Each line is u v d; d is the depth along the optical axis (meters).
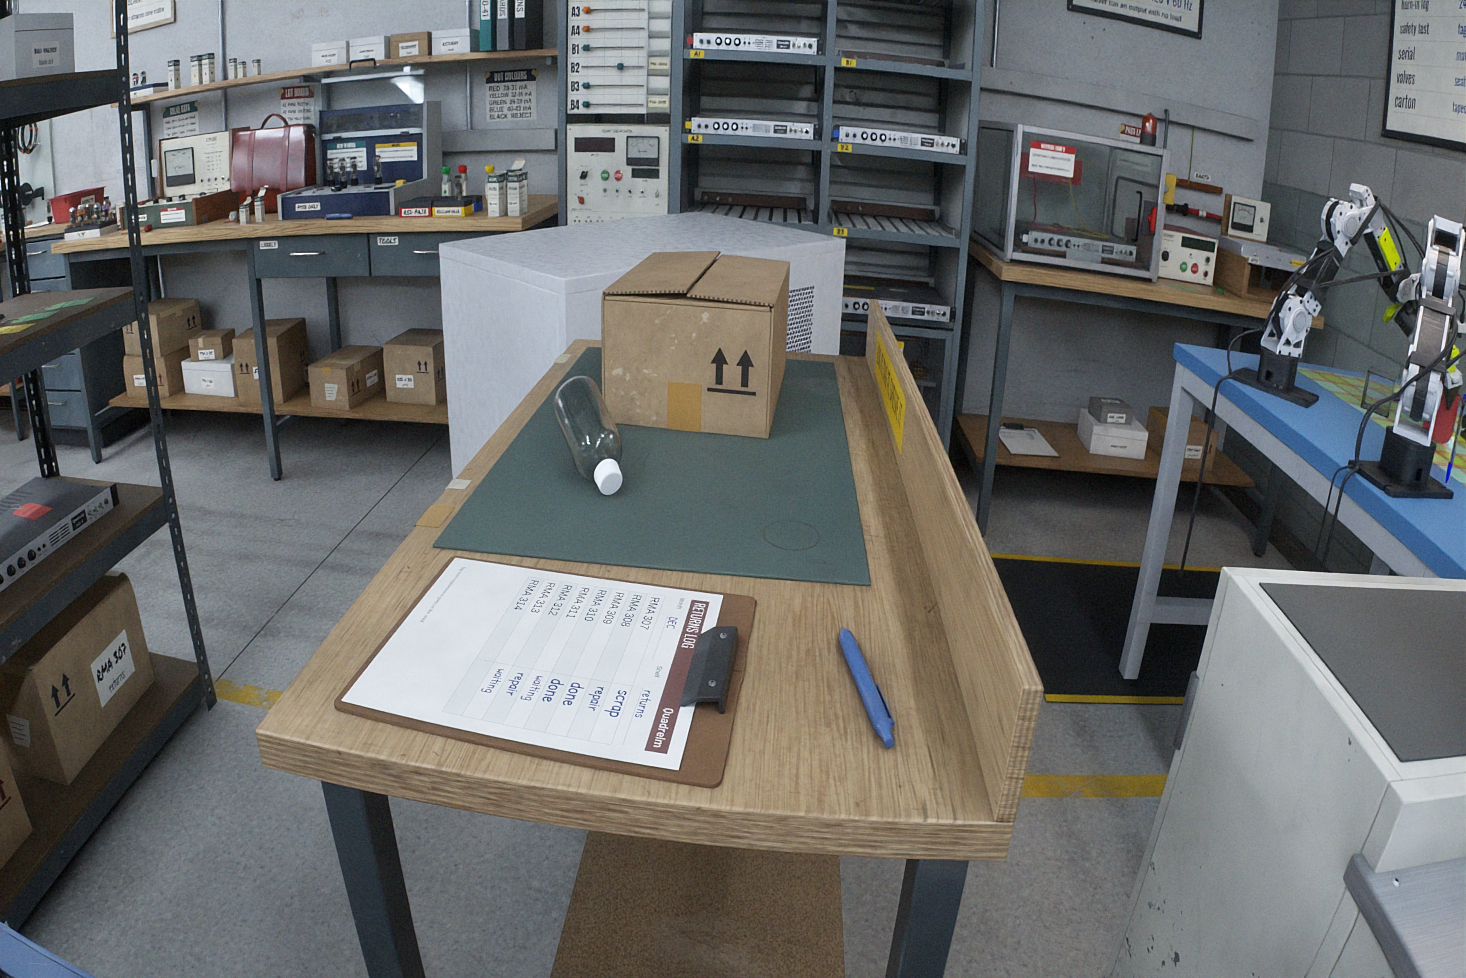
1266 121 3.013
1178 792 0.717
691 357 1.069
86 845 1.439
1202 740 0.681
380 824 0.608
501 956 1.412
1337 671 0.519
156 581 2.412
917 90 3.129
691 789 0.535
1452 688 0.488
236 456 3.360
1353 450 1.307
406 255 2.797
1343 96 2.451
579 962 1.117
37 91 1.172
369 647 0.647
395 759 0.537
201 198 2.905
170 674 1.839
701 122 2.695
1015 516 3.162
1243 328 3.303
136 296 1.560
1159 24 2.938
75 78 1.274
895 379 1.085
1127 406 3.156
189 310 3.430
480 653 0.645
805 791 0.538
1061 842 1.695
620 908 1.209
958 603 0.663
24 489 1.575
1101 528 3.096
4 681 1.361
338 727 0.558
